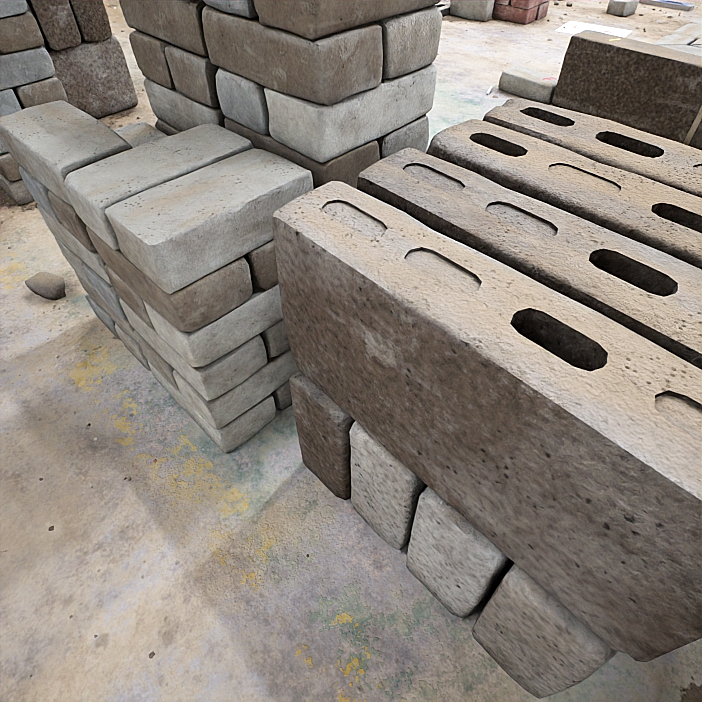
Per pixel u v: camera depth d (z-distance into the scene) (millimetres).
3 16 1036
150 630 591
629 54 1407
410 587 623
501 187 470
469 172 489
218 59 614
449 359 350
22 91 1126
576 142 532
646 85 1414
